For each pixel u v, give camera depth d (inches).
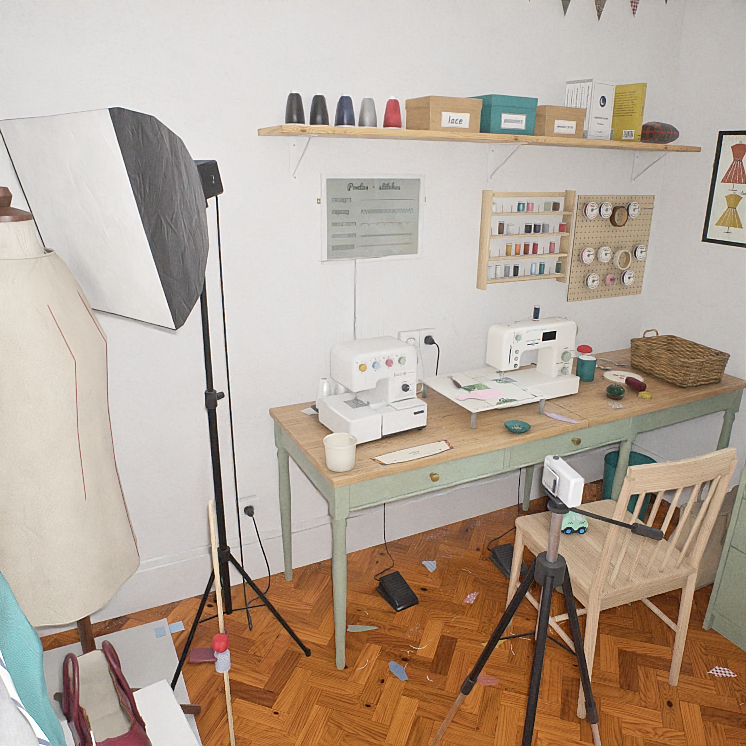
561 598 93.78
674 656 76.19
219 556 77.29
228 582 79.14
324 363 92.21
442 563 102.14
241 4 72.17
